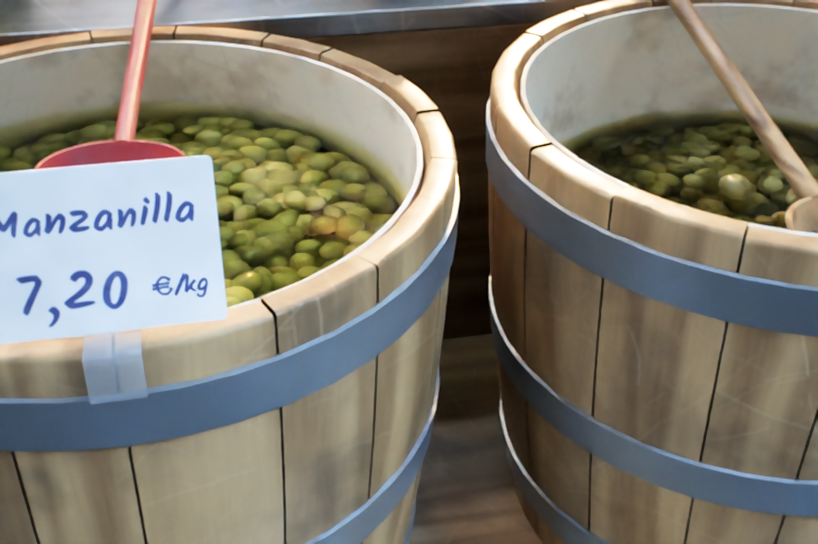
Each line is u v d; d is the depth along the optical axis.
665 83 0.932
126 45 0.819
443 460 0.949
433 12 0.911
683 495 0.711
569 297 0.688
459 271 1.057
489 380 1.041
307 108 0.816
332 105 0.798
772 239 0.590
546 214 0.674
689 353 0.644
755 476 0.678
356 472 0.629
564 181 0.652
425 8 0.908
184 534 0.575
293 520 0.609
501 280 0.775
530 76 0.799
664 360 0.656
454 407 1.008
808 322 0.603
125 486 0.544
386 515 0.684
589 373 0.703
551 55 0.836
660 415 0.681
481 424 0.989
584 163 0.666
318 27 0.897
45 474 0.535
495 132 0.734
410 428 0.673
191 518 0.570
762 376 0.633
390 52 0.922
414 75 0.938
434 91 0.950
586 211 0.646
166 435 0.529
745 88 0.816
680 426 0.678
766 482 0.677
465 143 0.983
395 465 0.672
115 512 0.554
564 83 0.869
